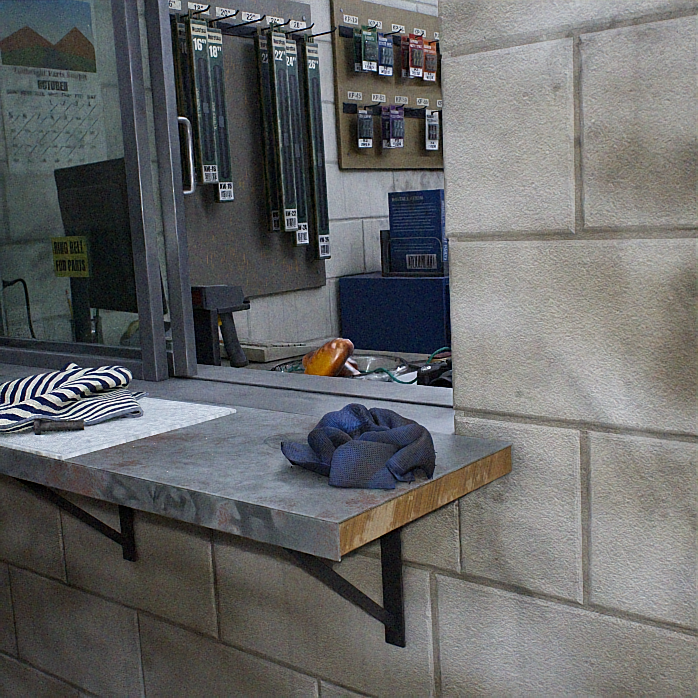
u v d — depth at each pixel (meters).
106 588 1.614
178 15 2.623
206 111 2.630
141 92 1.496
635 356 0.940
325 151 3.231
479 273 1.042
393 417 0.983
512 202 1.003
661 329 0.919
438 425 1.140
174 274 1.535
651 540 0.959
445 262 3.078
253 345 2.187
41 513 1.716
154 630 1.543
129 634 1.592
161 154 1.511
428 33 3.631
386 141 3.400
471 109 1.019
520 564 1.065
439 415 1.194
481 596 1.108
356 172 3.366
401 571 1.175
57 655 1.756
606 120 0.923
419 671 1.186
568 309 0.980
